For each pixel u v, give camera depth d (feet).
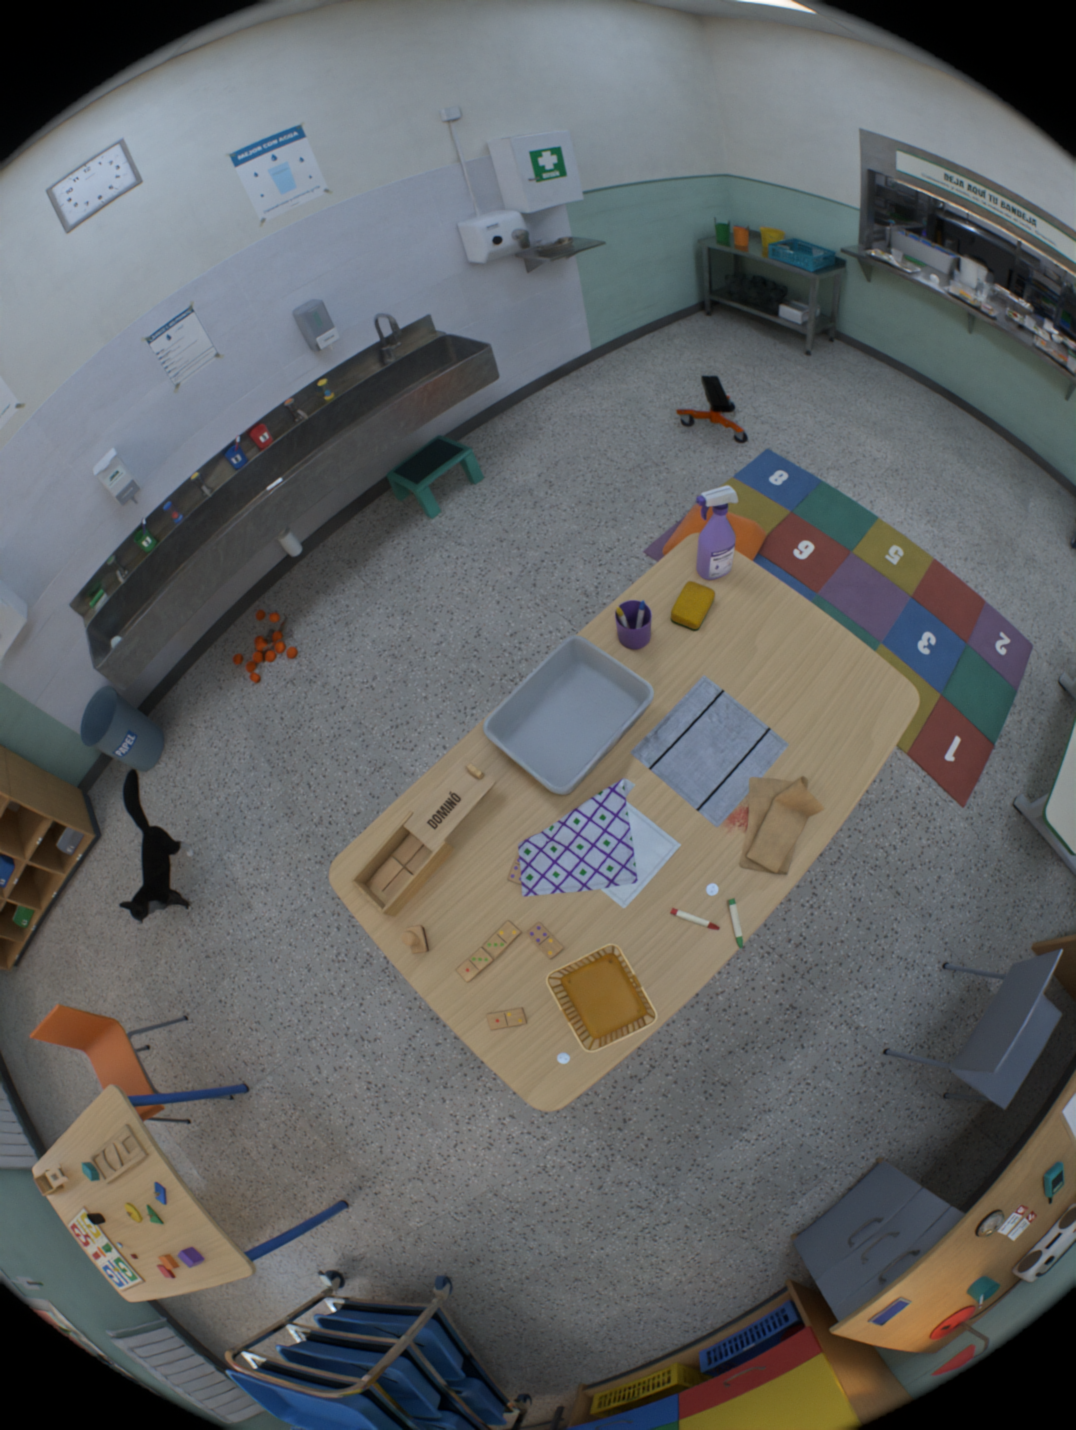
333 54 1.747
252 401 5.866
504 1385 2.660
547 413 8.918
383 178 4.244
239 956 5.928
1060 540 6.385
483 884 3.591
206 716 7.466
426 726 6.779
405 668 7.160
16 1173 3.067
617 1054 3.013
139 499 5.535
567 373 9.385
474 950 3.422
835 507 7.186
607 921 3.376
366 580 7.905
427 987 3.358
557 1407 2.254
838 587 6.640
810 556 6.893
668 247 8.135
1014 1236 1.245
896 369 8.678
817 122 4.014
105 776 7.441
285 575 8.305
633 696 3.923
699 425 8.287
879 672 3.711
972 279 5.589
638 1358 2.824
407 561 7.912
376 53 2.035
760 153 5.783
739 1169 4.132
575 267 7.467
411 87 2.931
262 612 7.930
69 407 3.826
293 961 5.829
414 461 7.953
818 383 8.562
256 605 8.164
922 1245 1.808
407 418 6.393
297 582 8.178
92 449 4.490
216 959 5.943
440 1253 4.031
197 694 7.675
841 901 5.187
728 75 3.809
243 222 3.652
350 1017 5.481
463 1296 3.670
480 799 3.647
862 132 3.566
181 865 6.554
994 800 5.178
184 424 5.338
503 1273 3.837
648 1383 2.240
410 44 2.063
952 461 7.379
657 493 7.733
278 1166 4.669
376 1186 4.523
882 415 8.023
